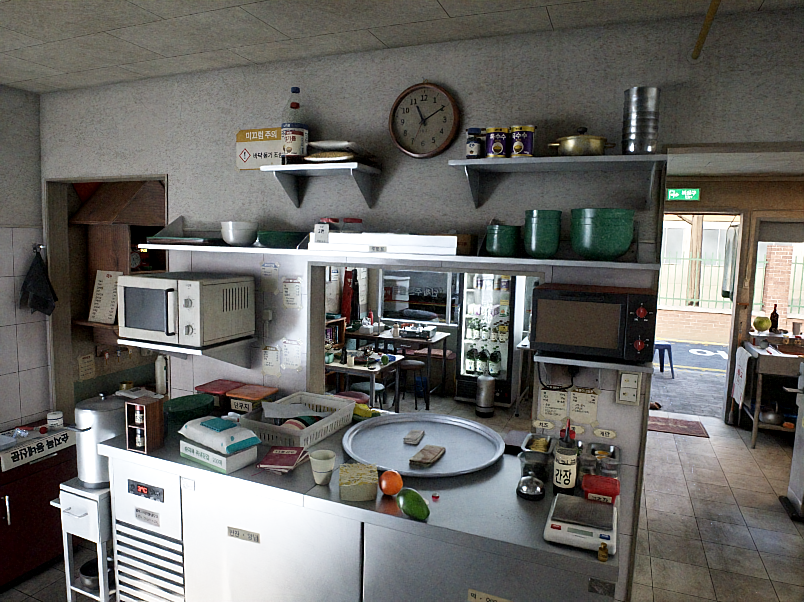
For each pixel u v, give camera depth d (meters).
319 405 2.203
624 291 1.567
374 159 2.054
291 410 2.039
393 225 2.047
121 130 2.537
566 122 1.781
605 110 1.733
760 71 1.560
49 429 2.705
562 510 1.393
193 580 1.786
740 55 1.576
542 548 1.288
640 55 1.679
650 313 1.485
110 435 1.928
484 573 1.387
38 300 2.730
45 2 1.622
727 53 1.588
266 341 2.315
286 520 1.615
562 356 1.611
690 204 5.258
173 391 2.546
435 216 1.981
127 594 1.939
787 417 4.806
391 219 2.048
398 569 1.483
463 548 1.404
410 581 1.472
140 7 1.661
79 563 2.743
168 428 2.014
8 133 2.610
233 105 2.280
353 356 4.294
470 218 1.932
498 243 1.696
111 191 3.052
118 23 1.791
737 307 5.174
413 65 1.964
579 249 1.625
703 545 3.086
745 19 1.562
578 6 1.581
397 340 5.525
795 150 1.615
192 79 2.352
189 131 2.381
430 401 5.813
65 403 2.950
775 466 4.243
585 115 1.757
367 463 1.697
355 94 2.062
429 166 1.974
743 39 1.569
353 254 1.854
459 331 5.674
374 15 1.697
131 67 2.277
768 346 4.763
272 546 1.644
